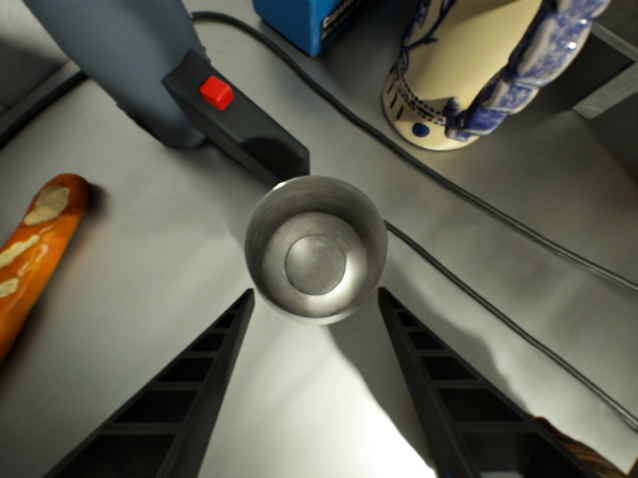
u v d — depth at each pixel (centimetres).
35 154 26.6
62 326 23.6
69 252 24.8
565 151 26.5
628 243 24.8
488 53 16.9
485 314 23.7
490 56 17.0
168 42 17.3
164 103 20.4
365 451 21.7
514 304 23.8
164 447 8.5
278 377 22.8
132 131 27.0
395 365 22.9
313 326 23.5
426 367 11.5
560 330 23.4
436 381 10.0
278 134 20.9
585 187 25.8
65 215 23.3
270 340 23.3
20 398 22.5
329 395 22.5
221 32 29.2
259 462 21.6
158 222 25.3
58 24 14.6
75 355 23.1
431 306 23.8
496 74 14.5
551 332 23.4
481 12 15.4
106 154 26.6
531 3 14.0
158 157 26.5
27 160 26.5
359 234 23.6
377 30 29.2
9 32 24.8
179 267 24.5
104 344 23.3
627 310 23.7
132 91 18.8
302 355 23.1
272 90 27.8
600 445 21.8
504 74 13.4
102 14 14.4
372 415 22.2
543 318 23.6
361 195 14.4
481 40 16.4
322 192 18.4
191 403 10.0
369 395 22.5
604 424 22.1
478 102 15.5
